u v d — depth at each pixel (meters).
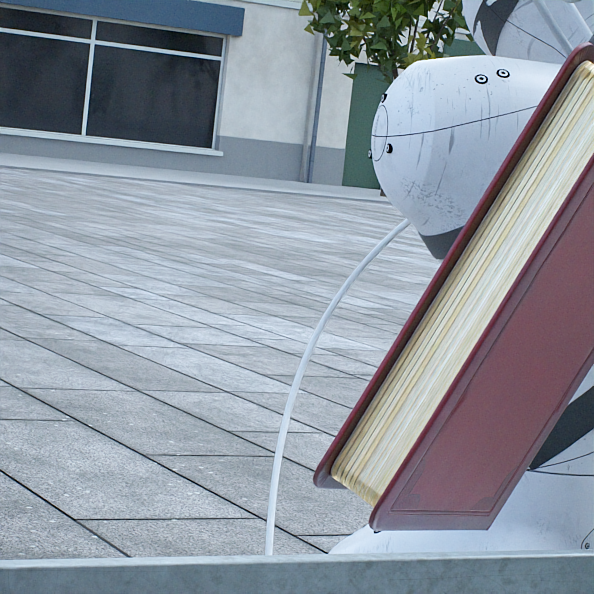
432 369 0.587
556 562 0.981
